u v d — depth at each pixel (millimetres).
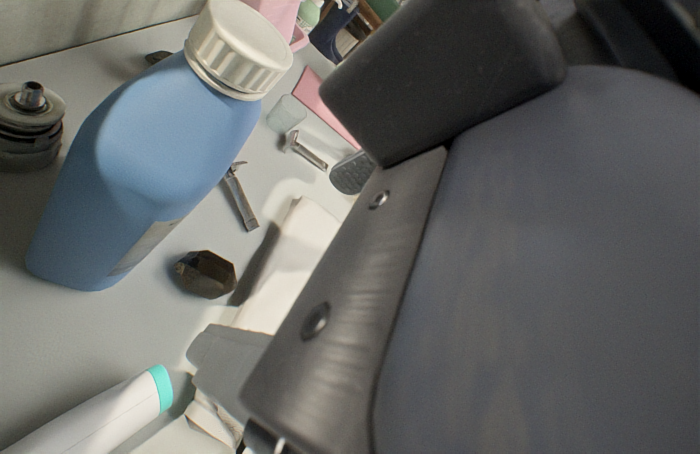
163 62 133
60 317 190
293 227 353
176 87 125
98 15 298
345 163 147
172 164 127
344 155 582
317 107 601
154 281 238
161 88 123
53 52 286
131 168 120
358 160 142
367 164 140
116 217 139
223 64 120
